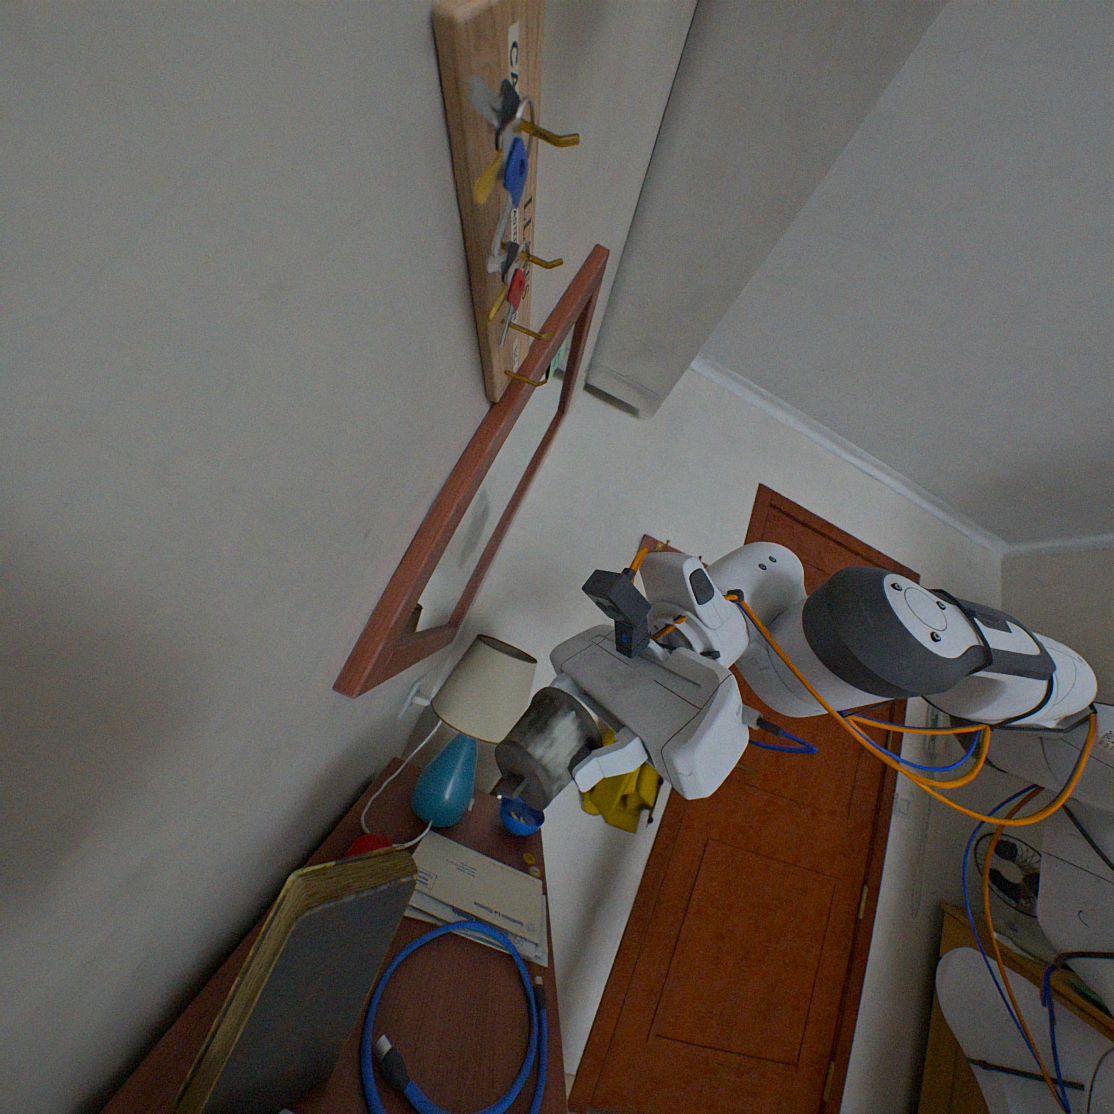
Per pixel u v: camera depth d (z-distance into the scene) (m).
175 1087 0.183
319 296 0.123
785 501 1.308
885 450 1.355
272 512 0.148
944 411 1.092
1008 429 1.040
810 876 1.003
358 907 0.224
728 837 0.987
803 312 1.022
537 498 1.114
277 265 0.103
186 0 0.060
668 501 1.208
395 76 0.107
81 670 0.095
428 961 0.325
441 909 0.383
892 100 0.582
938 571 1.422
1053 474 1.099
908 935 1.021
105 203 0.063
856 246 0.814
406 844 0.457
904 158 0.642
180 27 0.061
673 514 1.201
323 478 0.171
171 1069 0.189
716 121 0.463
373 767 0.589
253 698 0.186
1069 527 1.256
